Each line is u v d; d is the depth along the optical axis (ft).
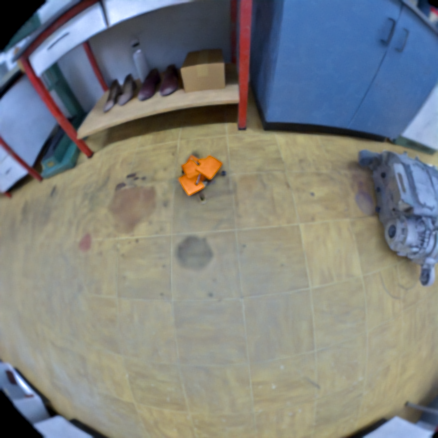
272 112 2.172
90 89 2.531
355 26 0.786
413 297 1.710
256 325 1.727
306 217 2.178
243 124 2.611
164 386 1.394
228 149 2.565
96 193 2.315
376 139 2.772
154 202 2.238
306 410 1.246
